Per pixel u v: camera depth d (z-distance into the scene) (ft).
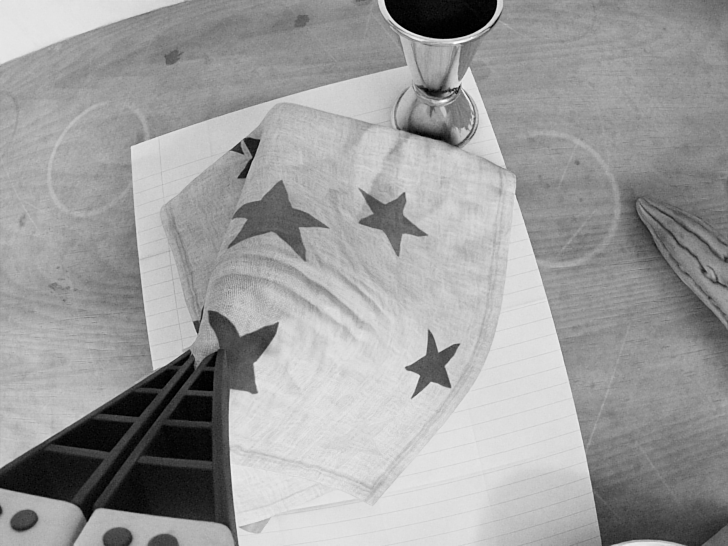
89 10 0.975
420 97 0.759
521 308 0.794
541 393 0.763
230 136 0.913
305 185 0.696
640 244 0.794
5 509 0.194
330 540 0.750
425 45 0.570
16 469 0.231
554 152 0.843
